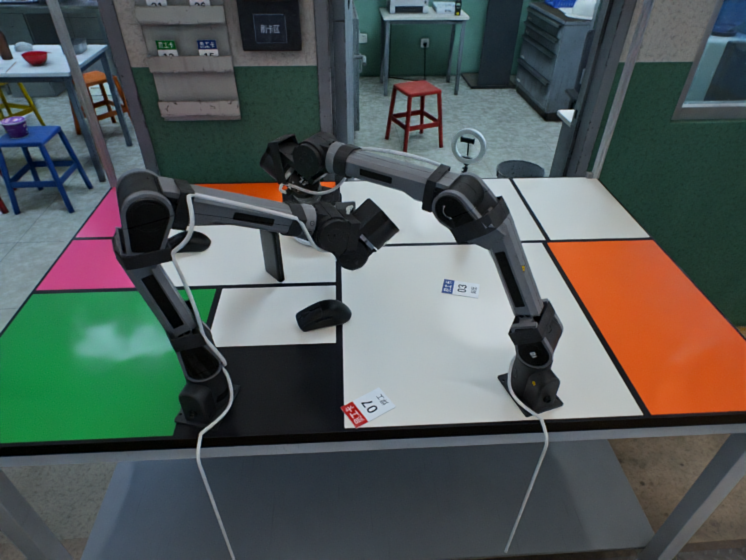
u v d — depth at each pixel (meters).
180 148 1.645
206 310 1.107
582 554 1.554
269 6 1.376
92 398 0.912
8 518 0.989
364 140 4.140
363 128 4.351
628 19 1.501
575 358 1.003
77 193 3.368
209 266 1.236
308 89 1.561
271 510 1.416
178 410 0.893
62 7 4.451
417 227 1.391
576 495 1.460
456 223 0.774
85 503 1.668
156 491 1.457
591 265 1.256
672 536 1.231
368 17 5.216
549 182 1.617
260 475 1.500
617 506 1.435
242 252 1.286
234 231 1.365
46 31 4.824
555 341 0.844
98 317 1.085
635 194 1.889
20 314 1.090
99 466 1.775
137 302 1.126
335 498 1.446
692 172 1.849
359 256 0.854
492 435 0.912
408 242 1.331
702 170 1.847
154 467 1.518
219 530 1.370
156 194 0.621
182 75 1.502
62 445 0.840
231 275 1.208
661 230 2.002
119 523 1.382
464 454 1.564
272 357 0.997
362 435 0.872
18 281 2.607
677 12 1.505
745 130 1.761
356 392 0.929
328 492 1.460
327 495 1.453
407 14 4.697
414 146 4.052
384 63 4.873
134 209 0.614
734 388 0.946
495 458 1.554
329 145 0.857
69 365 0.975
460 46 4.814
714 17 1.550
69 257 1.261
